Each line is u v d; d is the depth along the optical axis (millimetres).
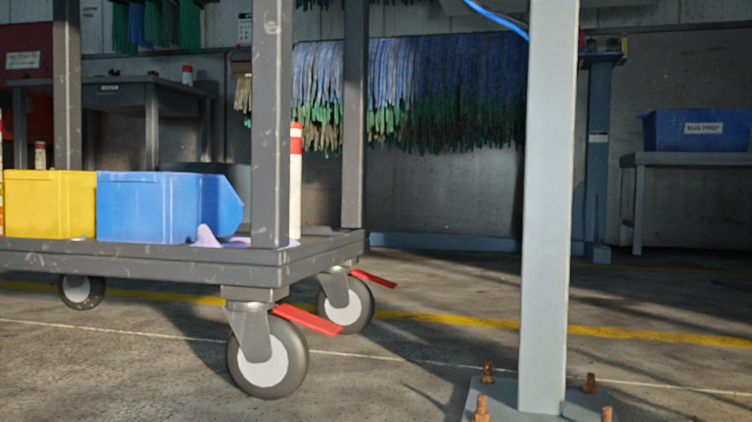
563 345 718
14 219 1028
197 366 925
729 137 2561
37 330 1127
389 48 2644
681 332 1206
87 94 3153
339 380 872
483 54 2493
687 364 984
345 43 1104
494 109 2516
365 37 1106
